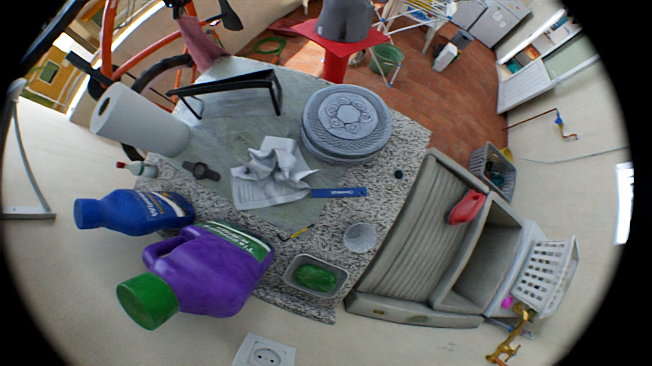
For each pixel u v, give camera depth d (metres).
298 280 0.318
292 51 1.396
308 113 0.306
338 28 0.496
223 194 0.367
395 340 0.272
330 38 0.552
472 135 1.318
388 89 1.352
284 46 1.389
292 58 1.386
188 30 0.265
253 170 0.338
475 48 1.482
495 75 1.431
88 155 0.319
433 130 1.317
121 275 0.143
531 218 0.720
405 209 0.432
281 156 0.323
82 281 0.071
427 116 1.330
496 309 0.365
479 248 0.614
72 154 0.233
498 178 1.136
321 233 0.362
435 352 0.214
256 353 0.153
